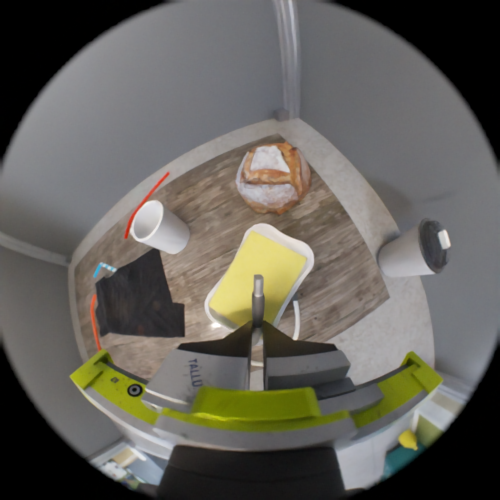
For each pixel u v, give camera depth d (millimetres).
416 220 193
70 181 225
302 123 374
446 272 135
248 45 138
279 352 65
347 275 255
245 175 274
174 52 108
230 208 327
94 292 351
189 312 287
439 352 129
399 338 199
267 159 257
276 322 163
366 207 280
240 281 164
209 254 309
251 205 304
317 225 288
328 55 111
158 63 119
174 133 329
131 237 363
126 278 321
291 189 258
